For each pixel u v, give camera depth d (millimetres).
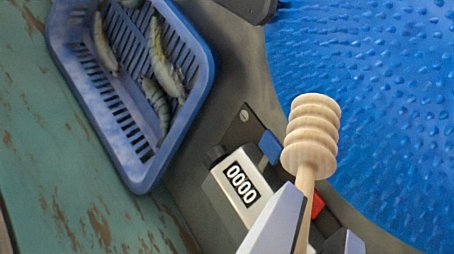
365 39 311
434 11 285
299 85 366
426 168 300
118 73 599
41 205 477
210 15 504
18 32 651
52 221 470
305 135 153
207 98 508
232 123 477
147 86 550
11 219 459
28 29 665
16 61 608
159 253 491
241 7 401
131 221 503
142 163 567
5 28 647
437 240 311
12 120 537
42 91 587
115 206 508
